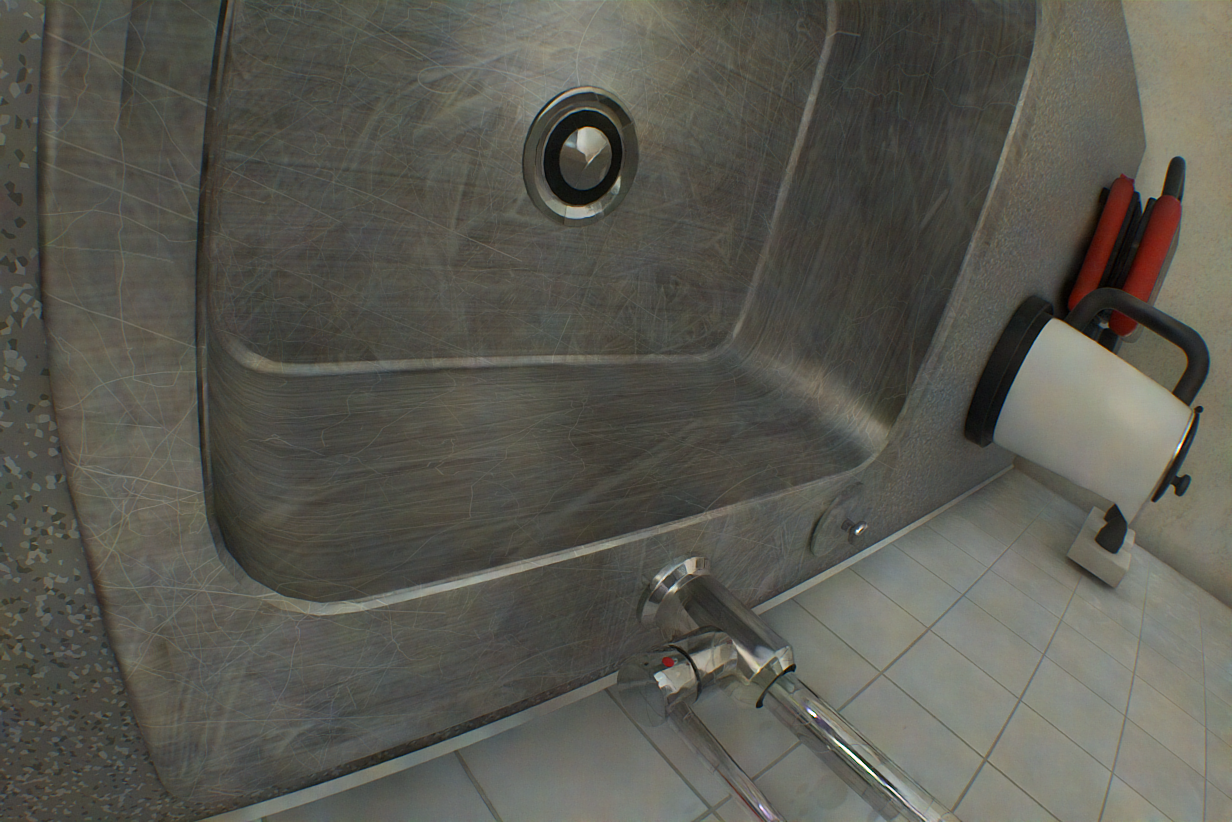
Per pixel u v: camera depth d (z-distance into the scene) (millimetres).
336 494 251
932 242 411
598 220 395
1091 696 430
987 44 346
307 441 275
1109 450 478
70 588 135
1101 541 646
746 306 540
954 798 314
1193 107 661
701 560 333
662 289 467
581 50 324
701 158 423
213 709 184
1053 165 442
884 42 404
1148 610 608
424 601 224
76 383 114
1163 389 466
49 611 133
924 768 334
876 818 295
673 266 461
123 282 113
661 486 338
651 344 490
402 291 338
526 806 265
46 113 85
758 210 488
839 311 477
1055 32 327
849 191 453
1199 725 412
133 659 153
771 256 516
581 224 389
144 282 116
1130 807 316
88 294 107
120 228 107
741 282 521
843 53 431
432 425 320
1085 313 532
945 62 374
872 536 567
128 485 133
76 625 140
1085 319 534
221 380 256
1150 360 791
